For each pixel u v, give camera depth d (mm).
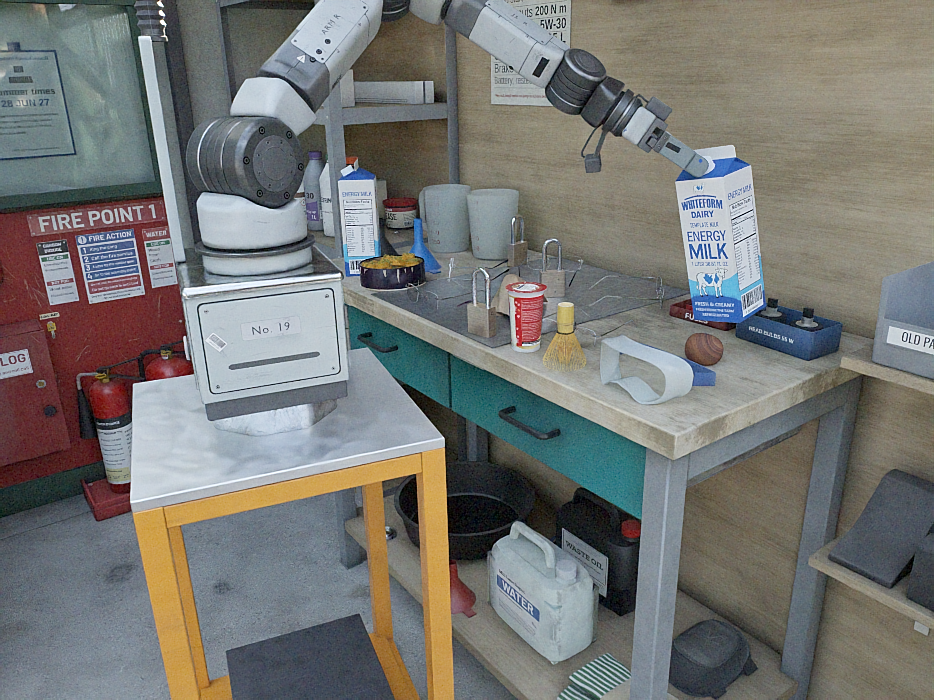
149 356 2622
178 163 2521
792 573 1572
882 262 1279
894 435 1329
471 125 2116
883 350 1064
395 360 1706
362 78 2544
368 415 1146
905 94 1191
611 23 1634
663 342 1325
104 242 2436
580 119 1772
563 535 1846
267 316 998
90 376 2525
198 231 2536
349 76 2020
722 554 1717
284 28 2604
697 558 1783
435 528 1116
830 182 1321
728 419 1058
